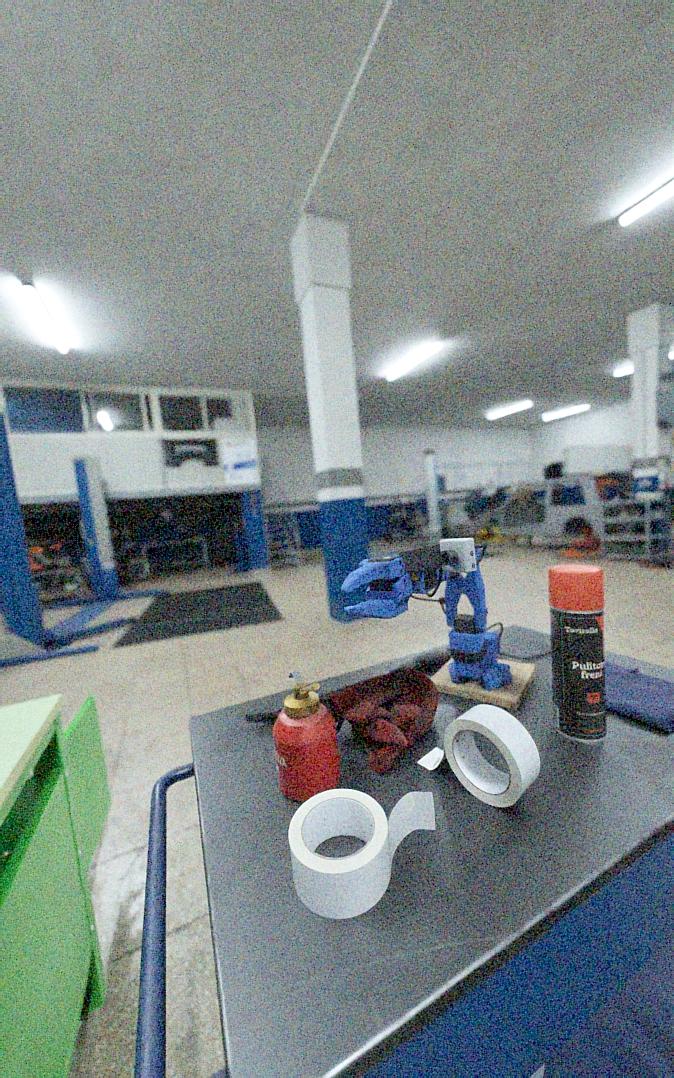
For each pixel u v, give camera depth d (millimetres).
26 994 636
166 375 6995
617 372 9183
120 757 2089
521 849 362
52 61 2224
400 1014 252
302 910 324
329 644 3572
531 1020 322
